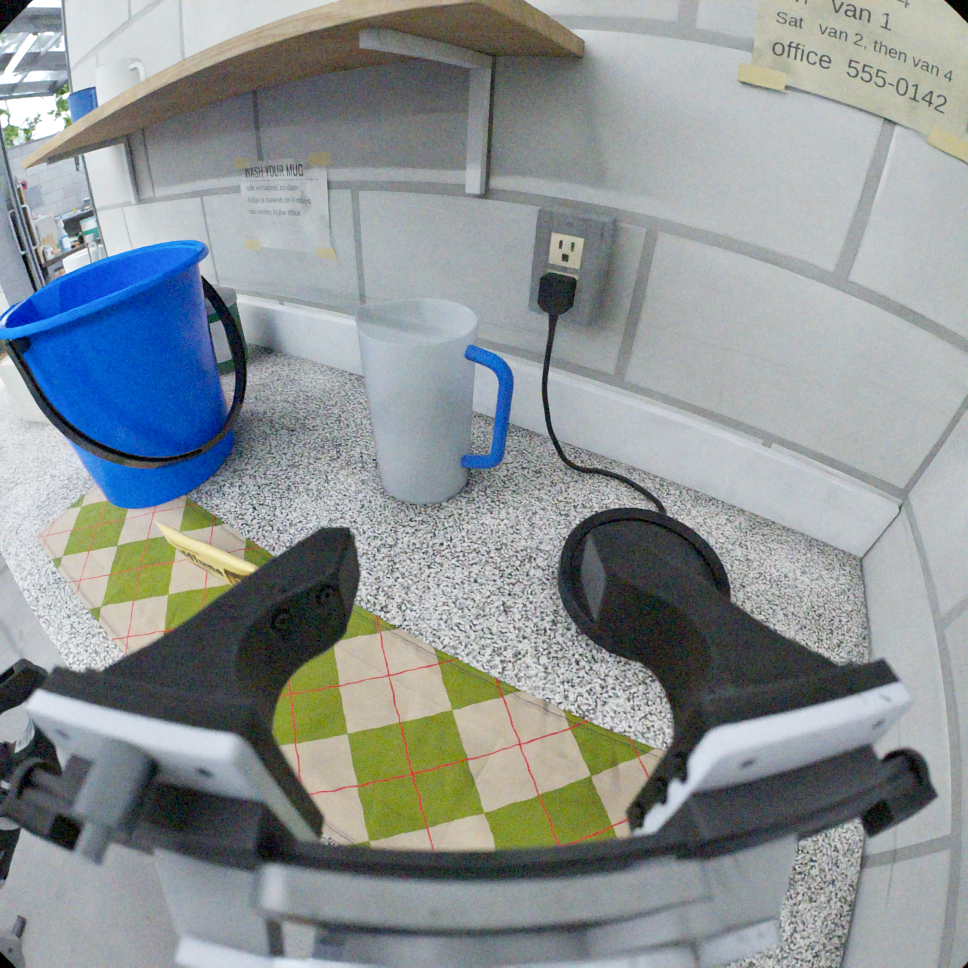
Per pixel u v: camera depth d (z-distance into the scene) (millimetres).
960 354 306
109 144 585
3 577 1286
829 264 340
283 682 95
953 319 293
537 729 340
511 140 409
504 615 418
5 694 157
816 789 54
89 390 353
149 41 445
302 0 354
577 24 298
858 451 431
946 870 151
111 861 725
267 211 605
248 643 81
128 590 395
